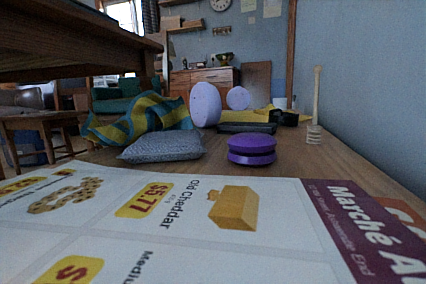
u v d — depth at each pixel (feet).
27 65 2.610
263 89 8.766
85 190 0.499
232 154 0.701
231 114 2.428
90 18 1.734
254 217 0.362
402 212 0.367
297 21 4.458
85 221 0.371
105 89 3.906
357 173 0.601
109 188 0.504
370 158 0.894
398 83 0.710
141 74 2.811
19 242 0.324
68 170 0.642
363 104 0.980
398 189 0.498
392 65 0.750
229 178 0.536
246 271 0.252
